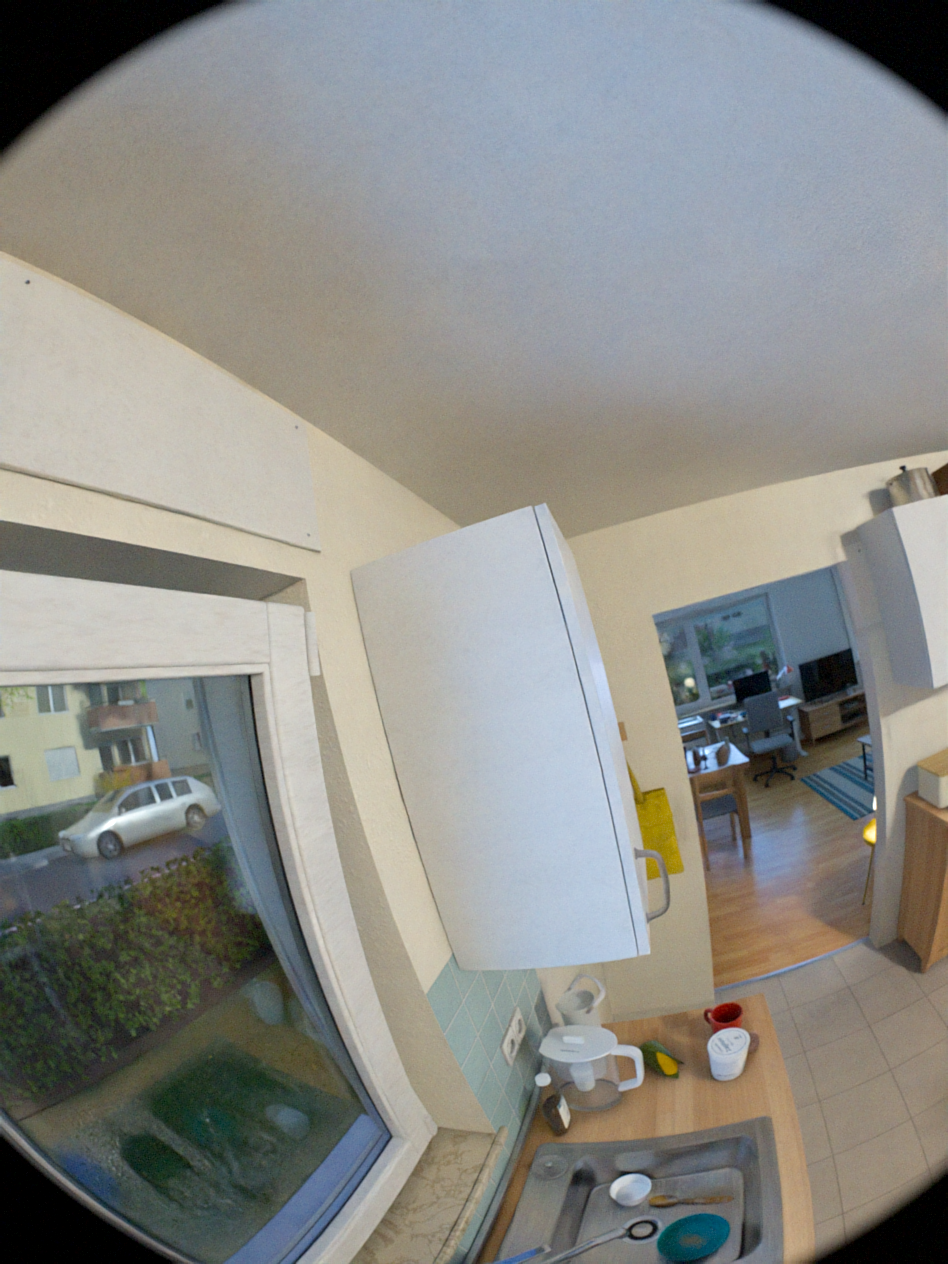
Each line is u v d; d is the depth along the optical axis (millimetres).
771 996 1501
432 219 347
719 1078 590
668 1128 497
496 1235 269
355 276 407
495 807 651
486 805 655
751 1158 336
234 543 475
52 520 240
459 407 776
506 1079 648
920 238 253
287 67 95
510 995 816
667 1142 454
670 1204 319
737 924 2266
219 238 272
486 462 1035
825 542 1589
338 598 675
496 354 640
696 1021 834
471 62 137
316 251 348
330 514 704
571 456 1100
